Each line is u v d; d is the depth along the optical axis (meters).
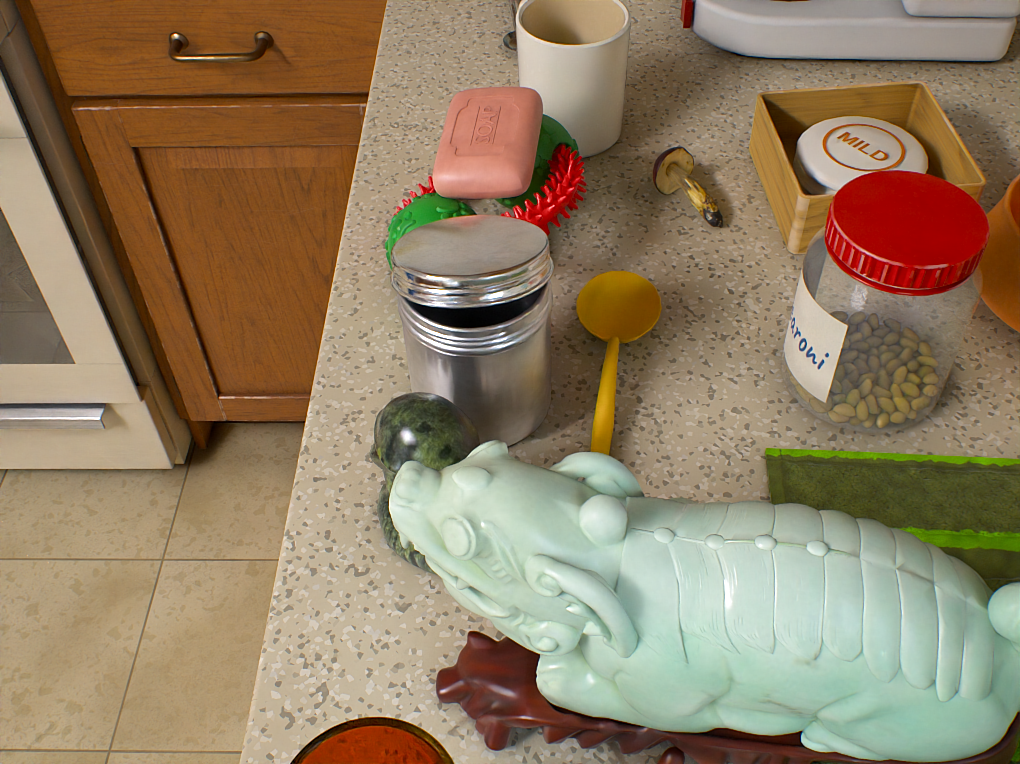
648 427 0.635
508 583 0.430
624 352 0.676
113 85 1.246
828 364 0.598
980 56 0.868
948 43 0.862
